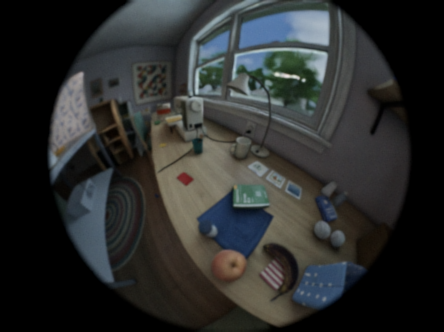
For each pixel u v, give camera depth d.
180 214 0.227
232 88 0.363
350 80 0.119
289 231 0.201
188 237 0.177
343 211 0.206
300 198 0.307
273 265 0.120
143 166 1.189
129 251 0.256
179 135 0.653
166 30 0.529
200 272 0.354
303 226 0.206
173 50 1.173
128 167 1.075
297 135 0.435
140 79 1.100
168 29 0.522
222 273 0.082
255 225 0.227
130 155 1.167
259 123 0.598
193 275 0.318
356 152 0.200
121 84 0.836
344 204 0.235
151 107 1.658
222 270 0.087
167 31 0.563
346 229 0.130
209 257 0.142
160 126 0.793
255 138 0.683
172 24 0.440
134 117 0.636
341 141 0.259
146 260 0.280
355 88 0.120
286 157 0.542
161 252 0.405
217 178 0.373
